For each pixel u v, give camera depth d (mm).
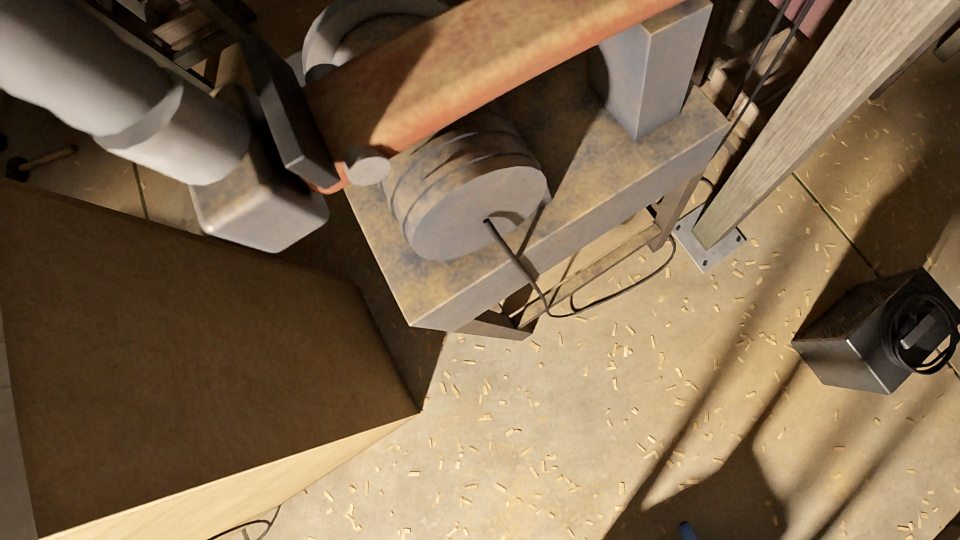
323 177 250
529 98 561
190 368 514
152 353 474
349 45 370
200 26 1249
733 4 1533
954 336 827
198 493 456
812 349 1028
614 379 1100
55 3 149
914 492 1006
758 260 1210
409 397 1060
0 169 1291
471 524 982
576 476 1023
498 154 342
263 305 732
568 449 1044
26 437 317
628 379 1103
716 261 1200
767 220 1250
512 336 966
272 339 703
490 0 316
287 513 976
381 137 281
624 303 1168
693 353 1125
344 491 998
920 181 1301
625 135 543
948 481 1014
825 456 1038
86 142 1327
